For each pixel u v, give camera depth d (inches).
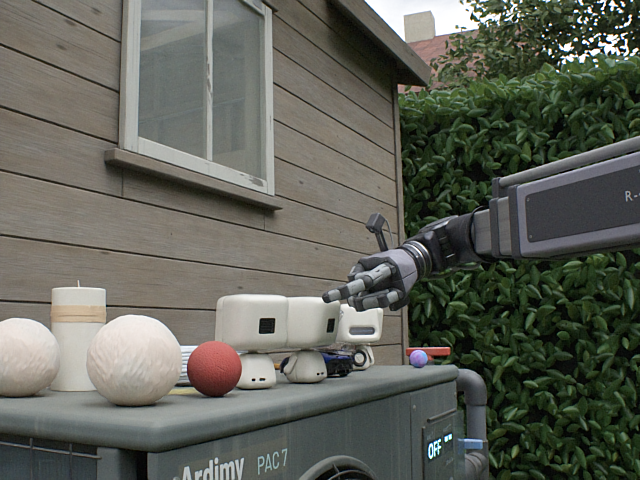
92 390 35.92
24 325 31.96
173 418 24.29
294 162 87.46
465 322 136.37
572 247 30.38
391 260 37.08
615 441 119.52
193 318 66.58
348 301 38.70
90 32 57.05
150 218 62.21
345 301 97.47
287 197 85.13
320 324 39.07
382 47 117.78
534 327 131.48
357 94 107.70
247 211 76.71
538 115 131.55
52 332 36.41
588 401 122.41
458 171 138.86
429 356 71.65
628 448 117.07
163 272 63.18
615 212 28.09
